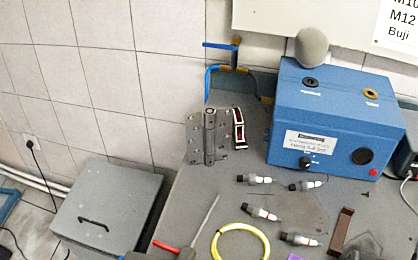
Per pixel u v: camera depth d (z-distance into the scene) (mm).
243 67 808
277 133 597
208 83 819
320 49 591
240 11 675
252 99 826
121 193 1018
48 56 938
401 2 551
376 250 503
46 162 1392
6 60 999
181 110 957
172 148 1081
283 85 599
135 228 923
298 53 621
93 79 958
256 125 753
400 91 726
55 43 895
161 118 1000
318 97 573
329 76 628
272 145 620
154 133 1053
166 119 997
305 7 629
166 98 940
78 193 1008
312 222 558
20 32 895
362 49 654
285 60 668
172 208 583
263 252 516
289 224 557
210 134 596
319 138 579
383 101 571
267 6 651
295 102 561
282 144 612
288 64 656
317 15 634
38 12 828
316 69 646
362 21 611
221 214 575
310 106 553
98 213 955
